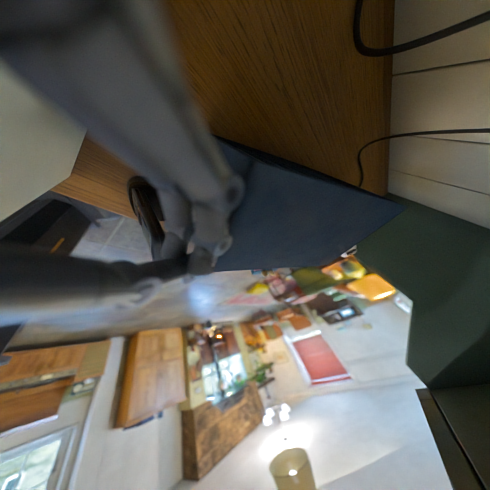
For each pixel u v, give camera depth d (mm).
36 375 2054
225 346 4801
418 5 139
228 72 155
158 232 144
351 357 3928
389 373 3433
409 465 1592
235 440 2966
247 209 95
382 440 1997
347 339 4112
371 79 191
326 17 143
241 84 164
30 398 2112
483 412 173
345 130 234
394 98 212
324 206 113
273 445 2593
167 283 76
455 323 252
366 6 144
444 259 286
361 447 1995
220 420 3046
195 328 3800
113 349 2914
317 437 2442
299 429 2799
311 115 205
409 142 246
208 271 87
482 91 151
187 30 130
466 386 224
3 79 60
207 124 184
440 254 292
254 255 144
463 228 286
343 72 178
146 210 167
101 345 2671
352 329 4125
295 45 152
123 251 1251
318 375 4425
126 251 1260
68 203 628
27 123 82
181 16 124
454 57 147
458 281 266
